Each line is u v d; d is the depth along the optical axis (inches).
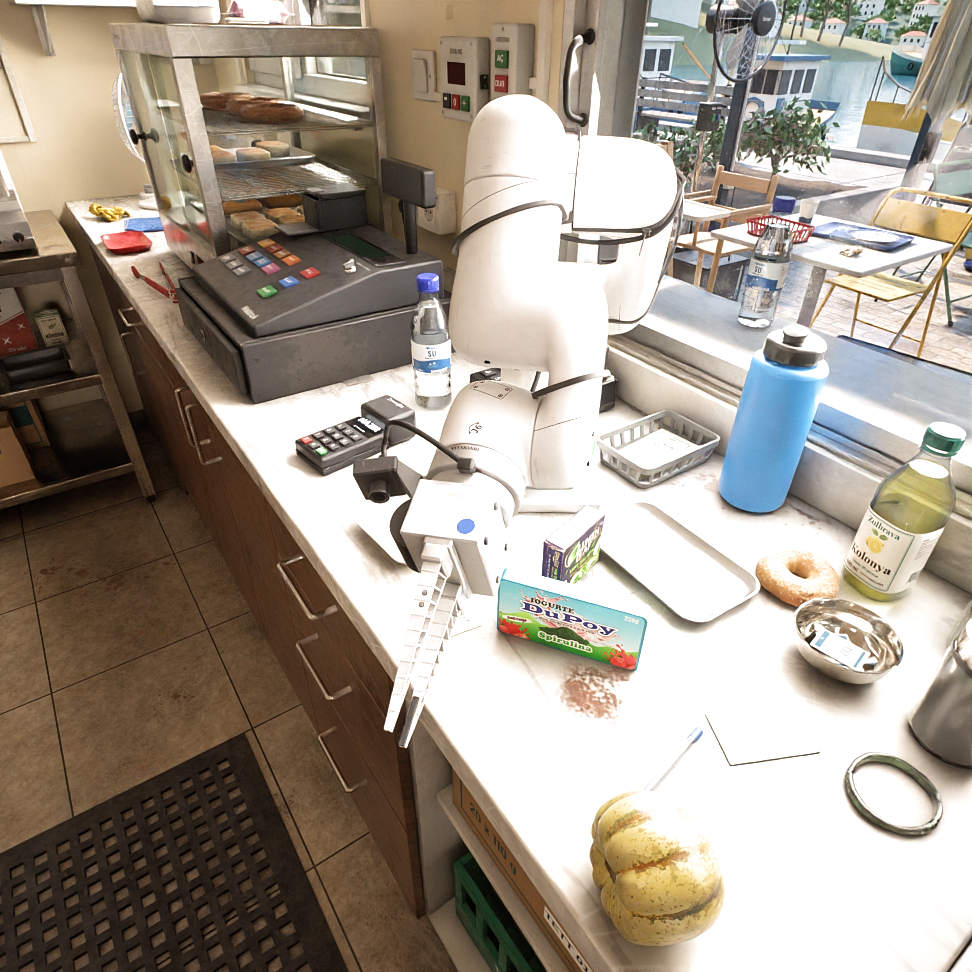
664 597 28.72
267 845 54.74
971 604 28.89
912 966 17.62
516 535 32.35
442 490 18.19
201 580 81.11
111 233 74.27
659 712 24.07
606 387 41.77
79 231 93.19
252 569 59.45
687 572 30.09
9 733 63.33
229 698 66.99
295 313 42.14
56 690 67.48
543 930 32.45
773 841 20.29
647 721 23.75
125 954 48.14
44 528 88.94
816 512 34.28
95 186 91.73
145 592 79.25
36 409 92.41
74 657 71.01
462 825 37.05
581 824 20.64
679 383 39.66
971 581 29.20
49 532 88.26
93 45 84.45
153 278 63.91
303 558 38.67
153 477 99.28
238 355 41.37
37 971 47.20
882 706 24.43
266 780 59.79
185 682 68.54
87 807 57.49
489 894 47.58
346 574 29.87
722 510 34.30
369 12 55.64
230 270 48.81
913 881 19.39
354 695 39.35
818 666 24.72
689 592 29.02
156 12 55.88
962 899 19.01
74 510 92.31
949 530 29.27
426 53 50.30
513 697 24.51
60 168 88.56
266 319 41.45
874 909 18.76
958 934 18.27
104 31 84.40
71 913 50.30
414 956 48.65
